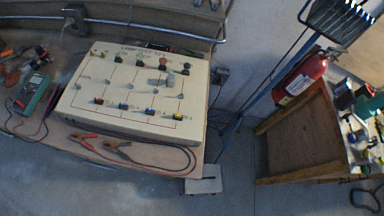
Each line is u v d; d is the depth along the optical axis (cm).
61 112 37.1
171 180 121.2
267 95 112.6
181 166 42.3
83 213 94.4
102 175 111.5
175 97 46.2
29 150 103.6
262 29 68.2
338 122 64.8
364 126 68.6
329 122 75.1
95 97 38.9
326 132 76.0
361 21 31.5
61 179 101.5
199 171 42.5
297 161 94.3
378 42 52.4
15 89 41.0
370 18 28.0
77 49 54.5
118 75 46.1
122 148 41.4
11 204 79.2
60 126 39.9
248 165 138.8
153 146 43.5
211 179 95.5
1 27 53.0
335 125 66.3
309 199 131.0
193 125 43.1
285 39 70.1
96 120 38.3
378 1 38.7
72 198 97.3
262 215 118.1
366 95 72.9
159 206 109.7
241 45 78.7
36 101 40.0
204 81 51.1
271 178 111.0
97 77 44.3
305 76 72.2
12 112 37.4
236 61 89.1
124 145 41.2
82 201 98.4
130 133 42.8
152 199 111.3
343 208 130.2
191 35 56.0
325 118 78.6
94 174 110.3
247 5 59.3
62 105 37.9
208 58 64.3
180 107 44.9
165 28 54.9
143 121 40.9
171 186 118.9
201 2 51.5
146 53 52.4
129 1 45.9
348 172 53.0
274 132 128.6
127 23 53.2
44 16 48.7
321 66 64.3
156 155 42.4
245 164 138.8
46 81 42.9
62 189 98.2
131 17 53.6
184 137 41.0
